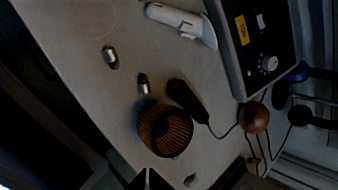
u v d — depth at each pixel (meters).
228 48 0.374
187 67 0.365
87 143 1.088
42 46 0.222
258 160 0.594
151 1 0.296
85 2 0.241
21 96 0.806
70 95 1.087
